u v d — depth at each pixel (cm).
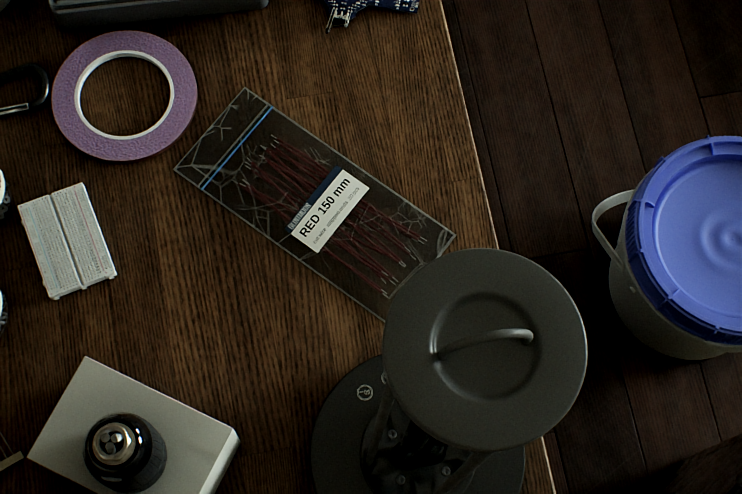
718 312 161.3
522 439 46.5
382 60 98.4
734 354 184.5
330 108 96.7
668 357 183.8
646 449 178.9
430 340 47.6
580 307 185.8
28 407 87.6
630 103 198.0
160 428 80.5
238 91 96.8
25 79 96.3
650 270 159.8
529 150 194.4
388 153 95.6
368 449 75.5
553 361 47.5
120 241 92.1
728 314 161.2
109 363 88.9
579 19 202.8
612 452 178.5
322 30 99.0
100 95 96.1
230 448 83.6
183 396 88.4
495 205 190.8
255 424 87.9
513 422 46.7
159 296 90.8
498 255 48.8
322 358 89.8
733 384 182.9
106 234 92.3
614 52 201.0
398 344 47.4
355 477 83.5
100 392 81.1
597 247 189.2
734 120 197.8
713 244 165.0
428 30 99.5
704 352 176.4
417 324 47.7
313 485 83.3
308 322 90.7
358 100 97.1
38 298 90.3
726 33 203.2
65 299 90.4
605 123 196.5
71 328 89.7
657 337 176.9
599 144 195.2
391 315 47.8
